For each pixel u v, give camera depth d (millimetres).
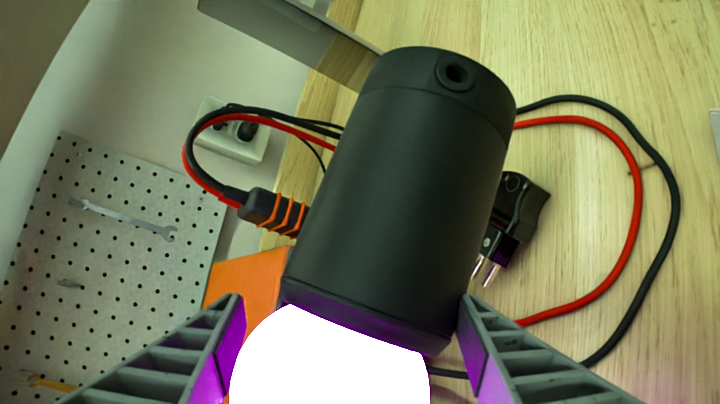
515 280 256
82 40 491
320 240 107
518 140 294
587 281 210
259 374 95
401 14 568
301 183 616
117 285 458
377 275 98
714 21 175
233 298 107
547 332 221
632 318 176
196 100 584
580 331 203
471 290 287
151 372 74
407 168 106
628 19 229
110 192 474
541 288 236
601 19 250
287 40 458
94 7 505
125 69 526
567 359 81
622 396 68
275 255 261
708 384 135
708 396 134
